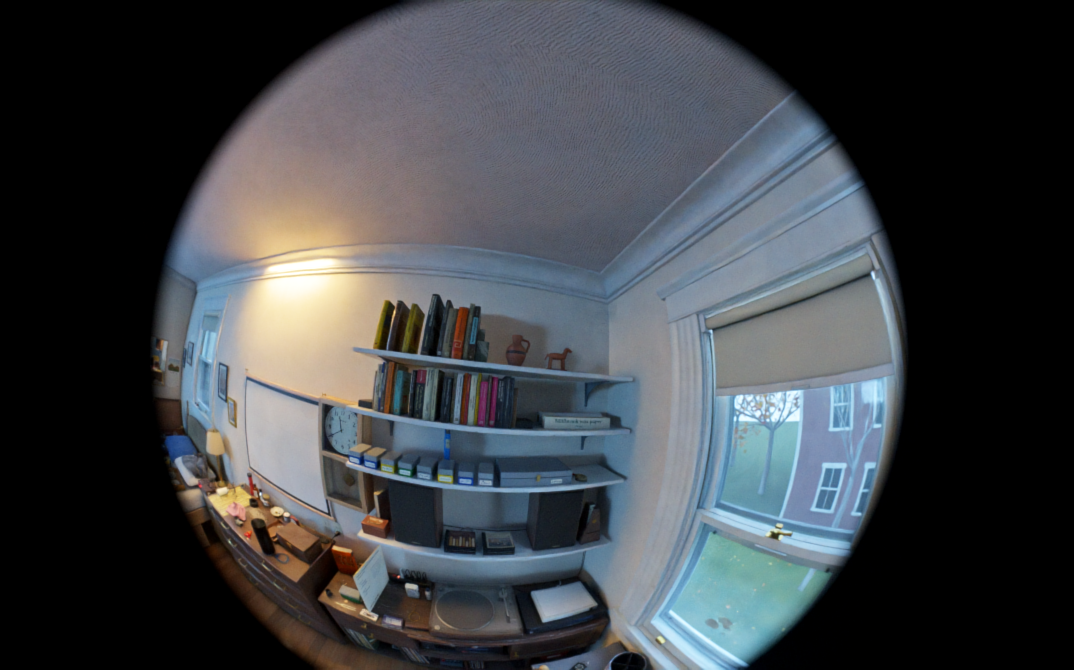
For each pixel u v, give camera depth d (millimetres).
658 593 376
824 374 149
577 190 593
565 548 732
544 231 837
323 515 624
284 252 676
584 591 659
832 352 127
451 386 742
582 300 1201
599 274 1111
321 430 682
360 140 288
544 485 756
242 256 454
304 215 493
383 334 736
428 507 655
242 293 606
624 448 912
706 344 555
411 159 434
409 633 271
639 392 882
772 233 245
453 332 783
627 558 629
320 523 613
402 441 874
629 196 569
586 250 936
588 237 841
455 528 818
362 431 752
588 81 195
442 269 1023
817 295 160
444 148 419
